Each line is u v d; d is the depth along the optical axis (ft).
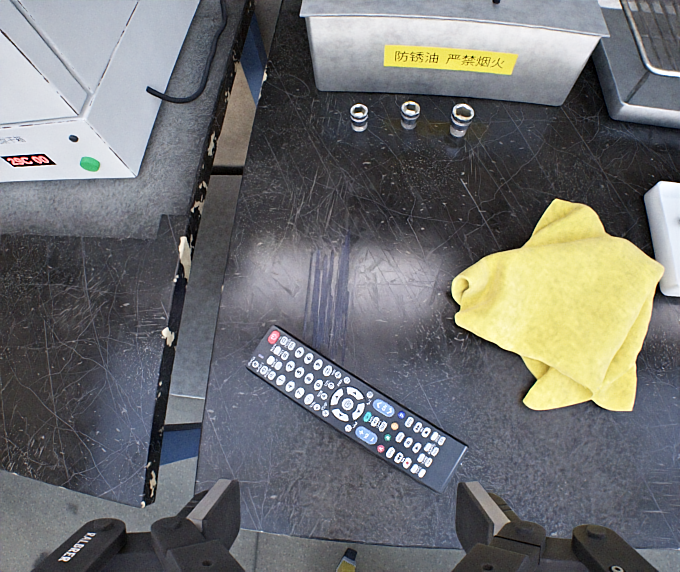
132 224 1.424
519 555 0.251
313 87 1.549
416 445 1.049
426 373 1.177
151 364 1.254
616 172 1.328
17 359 1.298
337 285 1.285
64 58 0.984
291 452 1.138
